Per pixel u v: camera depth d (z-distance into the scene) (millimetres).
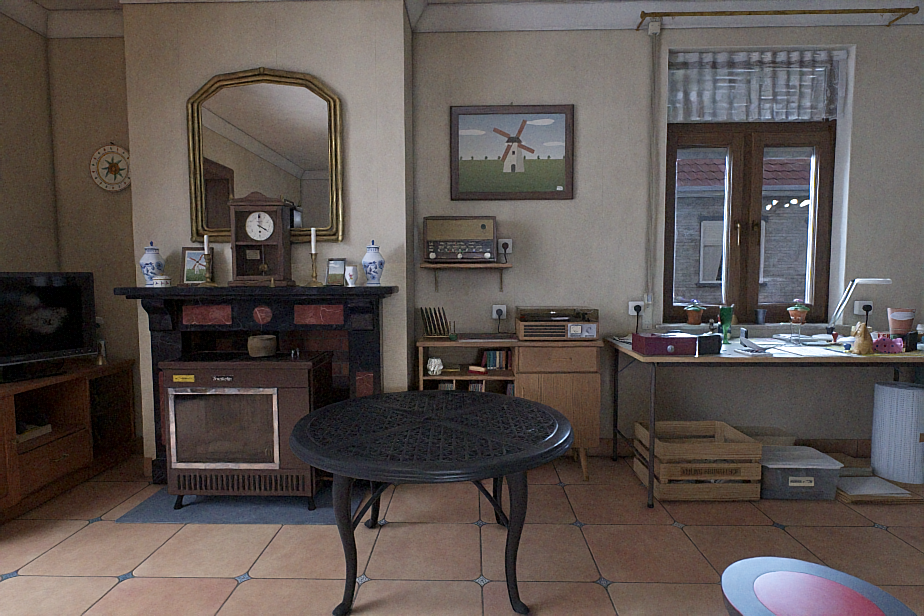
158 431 2830
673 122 3321
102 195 3230
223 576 1971
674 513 2476
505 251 3132
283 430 2458
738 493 2593
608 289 3190
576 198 3157
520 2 2985
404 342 2863
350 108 2781
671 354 2486
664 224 3155
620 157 3134
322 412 2121
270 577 1964
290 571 2003
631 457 3234
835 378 3193
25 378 2579
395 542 2217
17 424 2566
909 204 3110
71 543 2219
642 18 2922
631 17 3036
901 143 3087
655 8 3000
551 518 2430
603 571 1995
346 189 2812
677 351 2485
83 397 2869
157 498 2650
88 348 2910
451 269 3206
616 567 2022
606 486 2794
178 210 2843
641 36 3082
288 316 2758
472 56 3115
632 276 3181
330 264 2796
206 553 2135
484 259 2989
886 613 977
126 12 2776
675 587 1891
